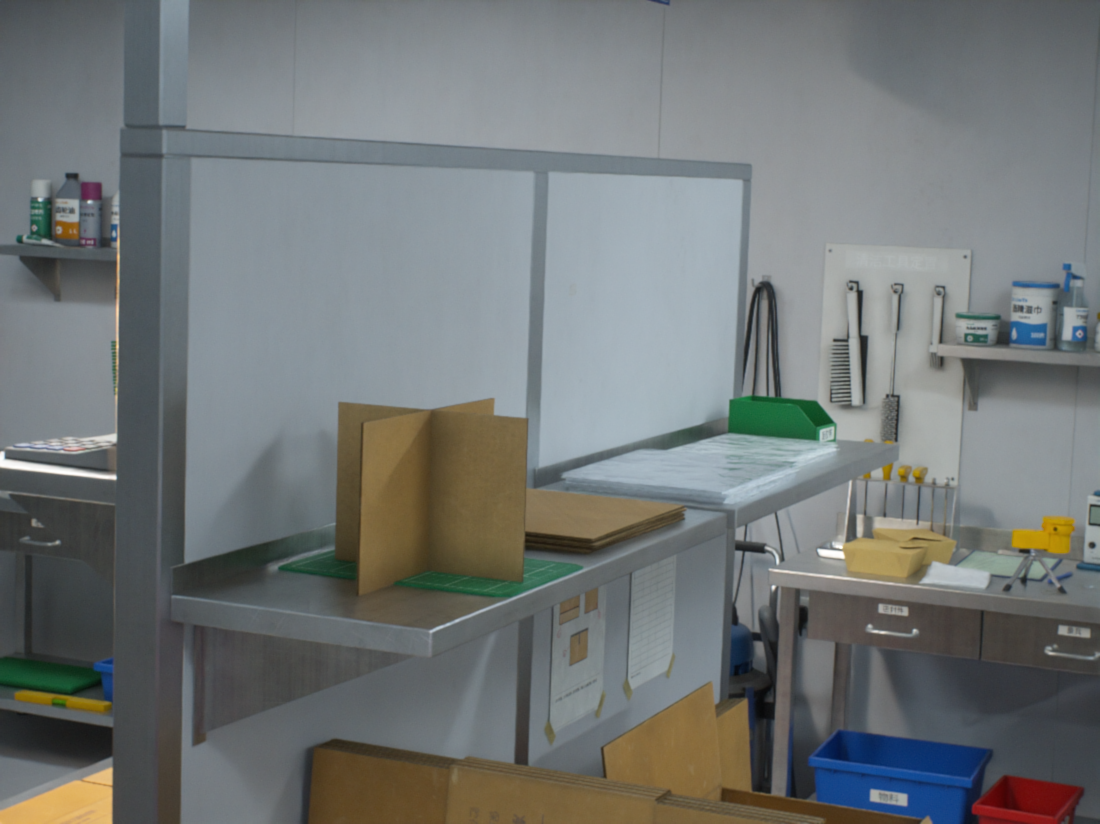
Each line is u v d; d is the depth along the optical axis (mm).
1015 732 5380
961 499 5385
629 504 2840
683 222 3579
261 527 2399
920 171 5353
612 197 3282
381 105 5982
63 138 6452
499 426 2354
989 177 5281
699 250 3663
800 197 5491
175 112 2186
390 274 2635
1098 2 5133
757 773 5306
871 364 5441
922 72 5328
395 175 2627
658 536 2709
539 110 5779
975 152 5290
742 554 5594
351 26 6000
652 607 3581
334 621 2154
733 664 5249
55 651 6641
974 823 5155
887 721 5520
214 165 2254
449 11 5867
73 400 6525
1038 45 5202
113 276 6420
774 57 5487
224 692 2289
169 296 2194
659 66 5622
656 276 3482
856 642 4909
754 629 5652
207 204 2247
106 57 6360
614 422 3362
